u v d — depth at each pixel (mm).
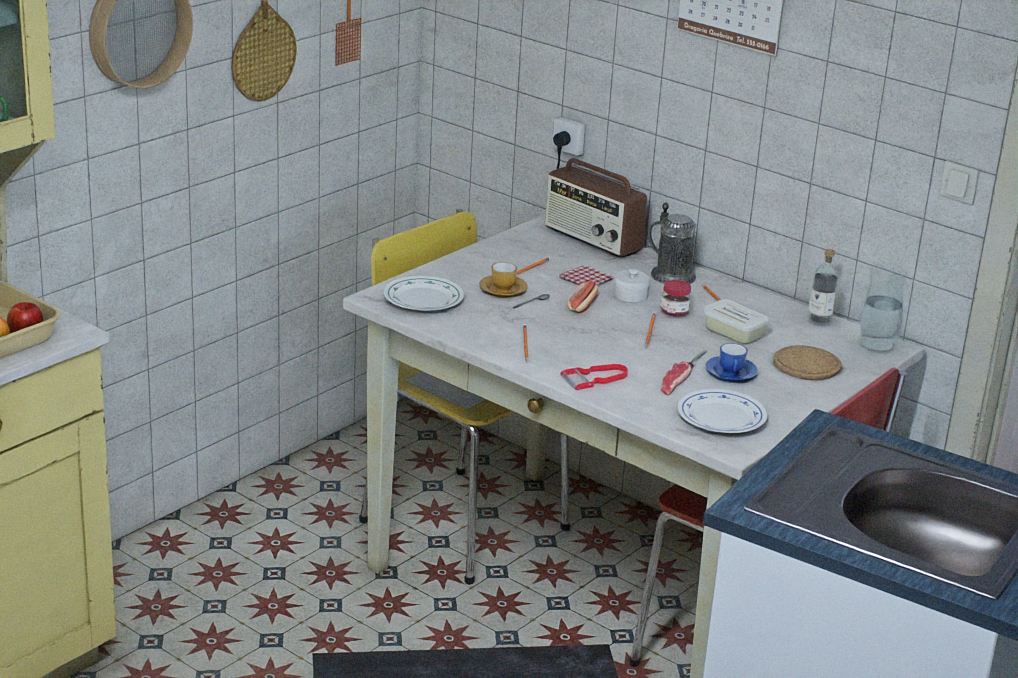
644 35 4357
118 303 4287
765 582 3191
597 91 4507
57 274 4107
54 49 3891
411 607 4356
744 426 3669
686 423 3695
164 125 4216
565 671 3344
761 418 3698
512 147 4753
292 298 4778
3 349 3557
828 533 3158
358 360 5090
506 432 5117
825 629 3156
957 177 3915
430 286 4218
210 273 4501
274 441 4915
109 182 4140
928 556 3369
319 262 4817
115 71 4039
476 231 4605
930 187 3981
